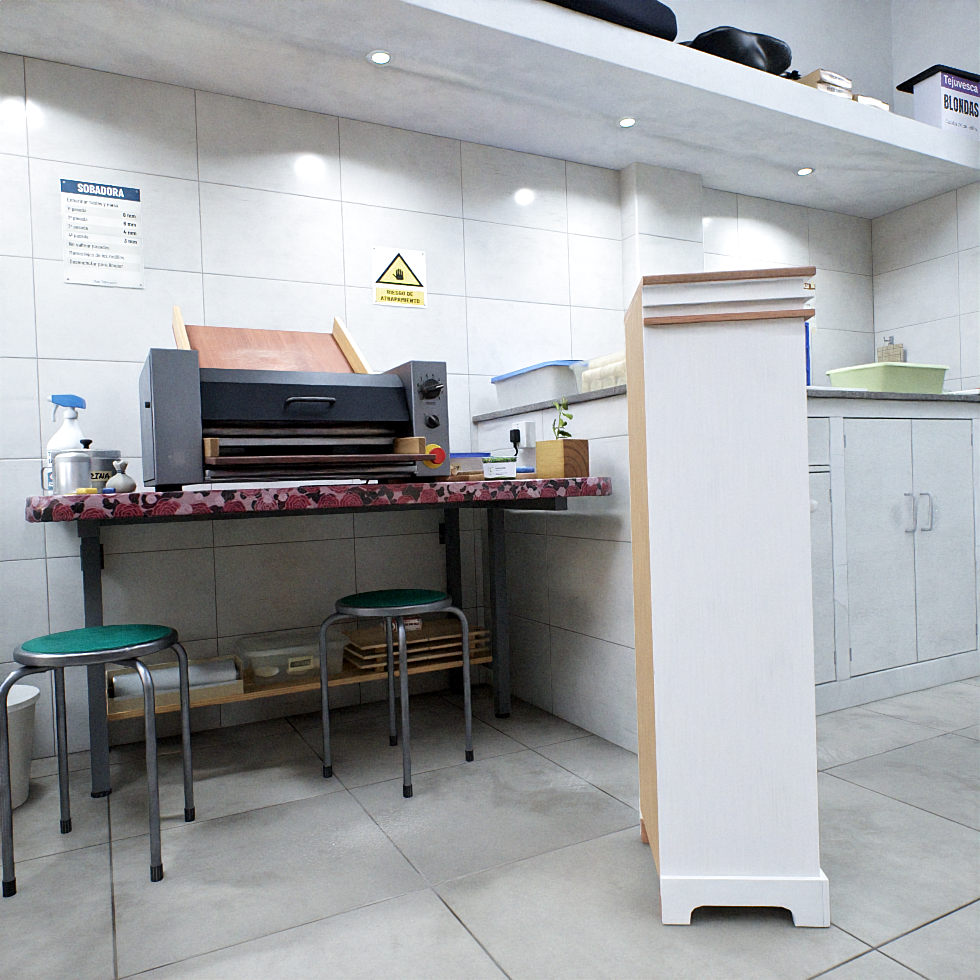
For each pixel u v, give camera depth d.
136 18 1.984
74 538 2.192
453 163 2.741
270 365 2.080
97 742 1.861
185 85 2.318
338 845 1.569
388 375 1.900
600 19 2.255
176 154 2.317
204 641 2.353
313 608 2.508
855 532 2.374
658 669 1.251
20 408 2.131
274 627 2.450
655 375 1.242
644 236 3.010
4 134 2.114
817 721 2.241
